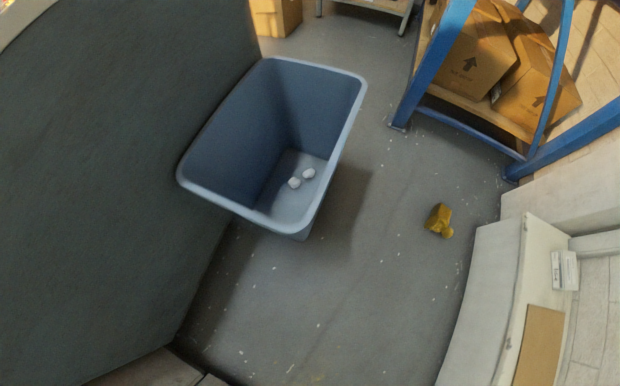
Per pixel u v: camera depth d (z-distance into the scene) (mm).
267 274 811
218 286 798
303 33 1371
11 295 145
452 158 961
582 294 393
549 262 481
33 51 111
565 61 609
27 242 167
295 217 882
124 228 344
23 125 132
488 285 625
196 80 382
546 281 461
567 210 475
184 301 664
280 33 1318
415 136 1009
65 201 215
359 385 649
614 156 316
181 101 371
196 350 706
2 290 132
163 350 604
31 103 133
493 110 757
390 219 868
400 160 962
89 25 154
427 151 977
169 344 711
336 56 1249
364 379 656
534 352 386
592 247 388
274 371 680
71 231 234
